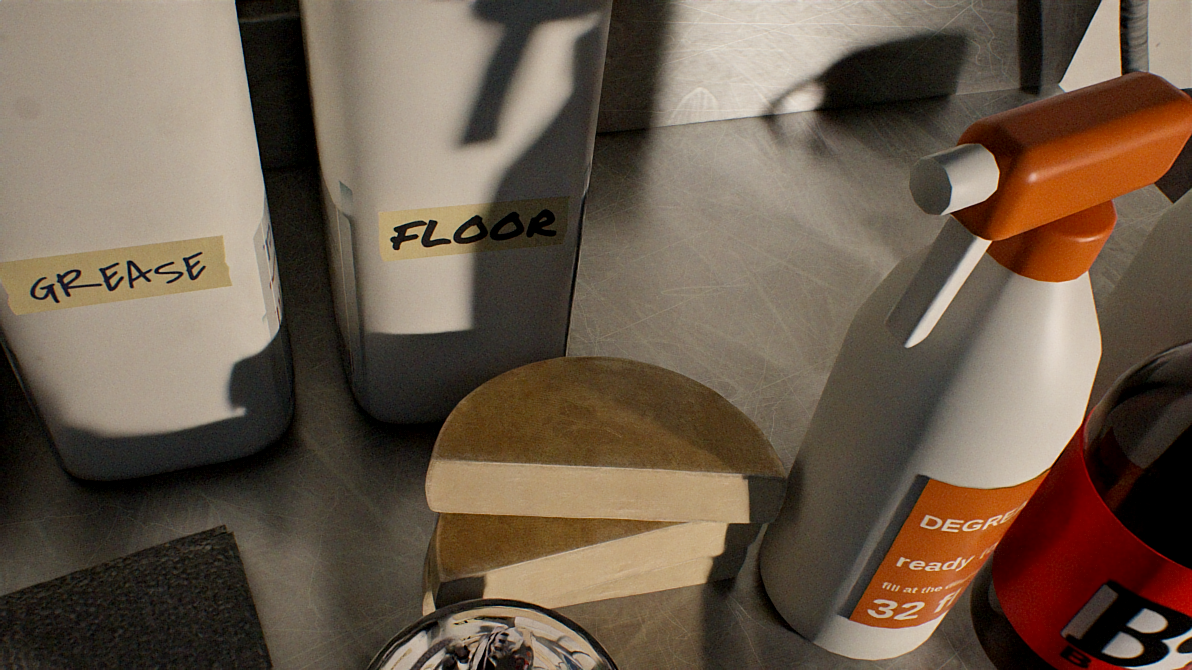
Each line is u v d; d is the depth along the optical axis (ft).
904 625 1.432
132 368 1.400
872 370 1.191
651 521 1.417
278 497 1.595
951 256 1.017
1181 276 1.386
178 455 1.554
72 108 1.107
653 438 1.402
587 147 1.395
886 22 2.275
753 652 1.516
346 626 1.473
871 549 1.323
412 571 1.539
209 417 1.515
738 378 1.853
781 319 1.960
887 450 1.208
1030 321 1.085
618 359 1.522
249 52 1.875
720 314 1.950
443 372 1.604
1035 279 1.066
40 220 1.194
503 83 1.249
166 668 1.354
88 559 1.495
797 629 1.520
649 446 1.389
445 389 1.635
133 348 1.375
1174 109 0.991
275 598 1.488
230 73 1.195
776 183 2.220
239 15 1.831
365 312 1.505
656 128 2.298
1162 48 2.754
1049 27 2.436
